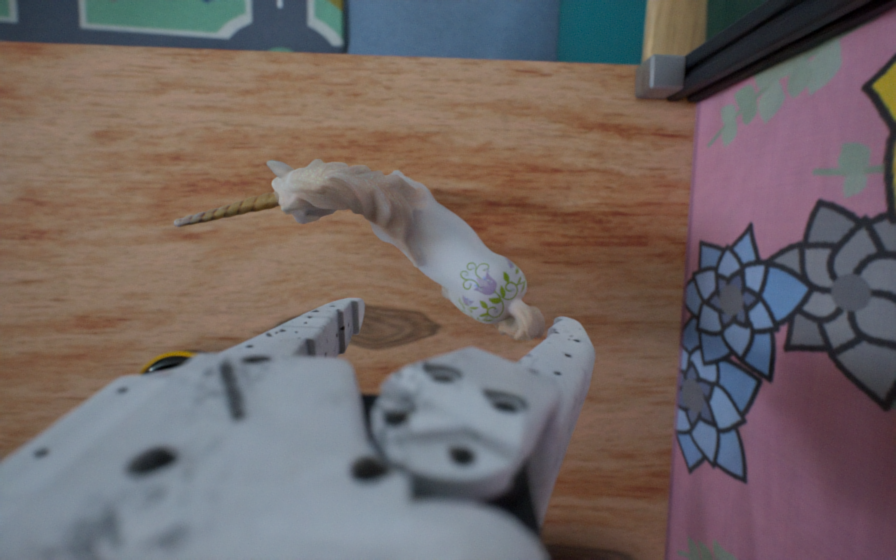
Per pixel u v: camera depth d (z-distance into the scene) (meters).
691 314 0.242
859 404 0.149
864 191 0.147
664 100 0.234
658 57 0.213
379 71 0.219
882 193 0.141
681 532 0.253
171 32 0.866
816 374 0.165
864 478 0.147
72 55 0.207
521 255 0.238
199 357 0.058
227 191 0.221
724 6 0.475
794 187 0.174
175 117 0.214
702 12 0.507
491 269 0.163
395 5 0.901
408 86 0.222
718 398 0.220
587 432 0.255
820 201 0.163
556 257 0.240
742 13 0.476
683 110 0.236
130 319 0.224
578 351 0.095
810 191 0.167
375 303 0.235
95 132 0.212
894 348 0.138
